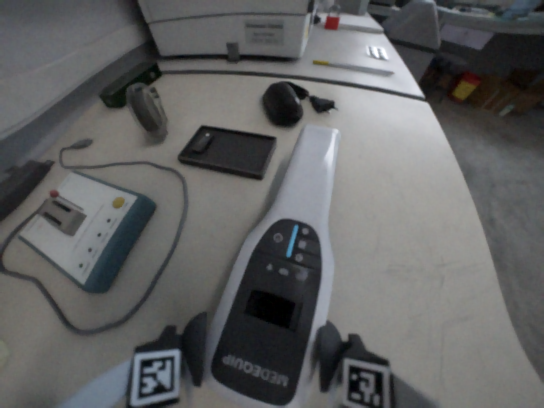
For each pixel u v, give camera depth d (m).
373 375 0.055
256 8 0.287
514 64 1.619
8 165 0.208
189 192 0.195
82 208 0.143
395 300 0.138
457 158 1.238
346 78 0.337
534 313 0.677
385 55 0.420
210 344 0.082
